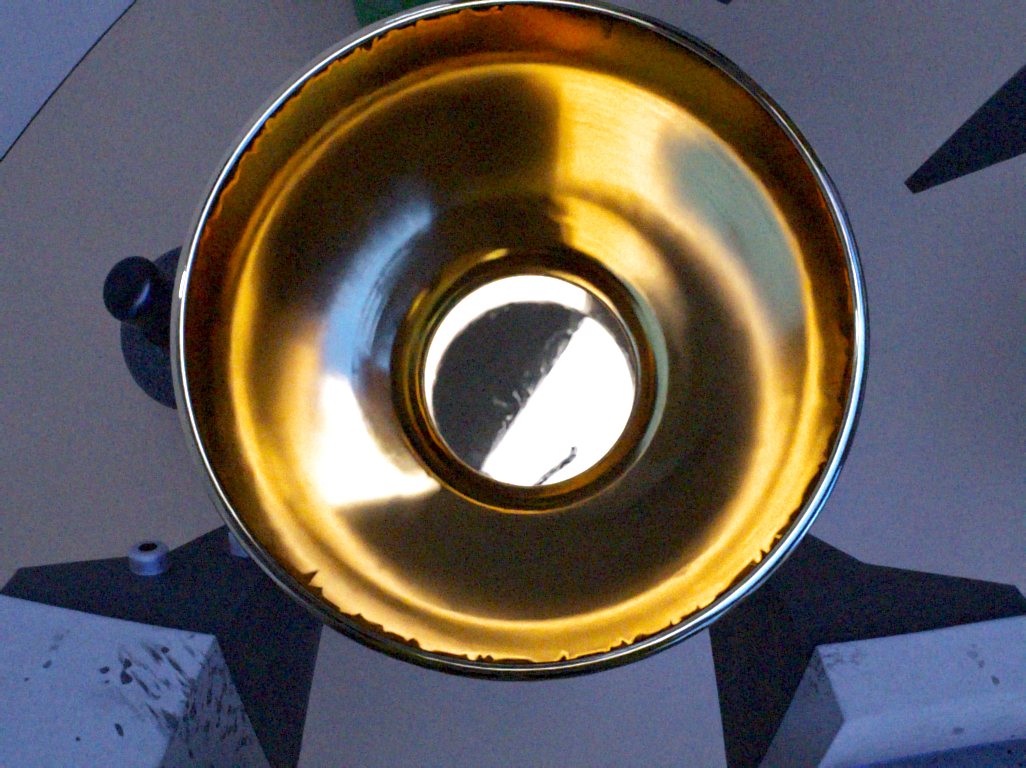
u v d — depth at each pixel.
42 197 0.365
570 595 0.091
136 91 0.376
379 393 0.148
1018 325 0.374
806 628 0.072
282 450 0.092
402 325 0.157
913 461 0.360
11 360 0.350
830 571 0.085
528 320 0.167
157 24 0.383
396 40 0.077
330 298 0.117
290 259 0.098
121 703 0.057
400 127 0.096
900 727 0.058
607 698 0.338
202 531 0.343
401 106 0.091
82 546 0.338
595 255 0.155
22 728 0.052
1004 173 0.390
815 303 0.078
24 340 0.352
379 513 0.111
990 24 0.409
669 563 0.087
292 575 0.071
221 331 0.081
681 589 0.076
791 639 0.074
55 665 0.060
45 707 0.055
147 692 0.059
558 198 0.135
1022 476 0.361
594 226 0.142
